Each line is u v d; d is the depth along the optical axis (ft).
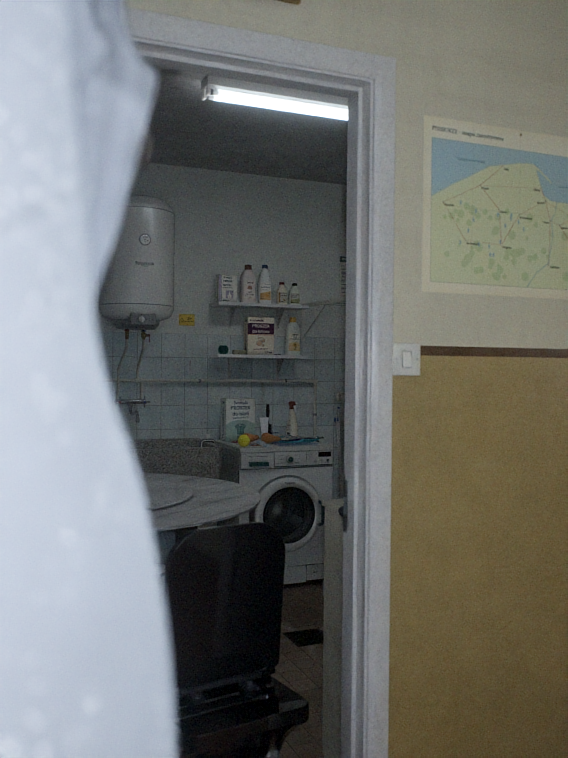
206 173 16.083
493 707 6.539
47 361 0.910
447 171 6.279
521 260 6.583
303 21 5.773
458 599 6.385
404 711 6.195
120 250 14.063
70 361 0.952
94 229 1.152
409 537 6.192
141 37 5.279
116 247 14.087
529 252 6.615
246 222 16.442
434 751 6.312
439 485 6.298
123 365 15.462
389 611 6.073
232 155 15.013
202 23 5.418
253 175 16.491
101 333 15.284
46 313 0.914
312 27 5.802
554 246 6.721
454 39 6.299
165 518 9.357
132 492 1.055
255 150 14.647
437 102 6.243
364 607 6.046
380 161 5.990
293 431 16.238
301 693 10.086
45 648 0.862
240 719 6.379
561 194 6.744
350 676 6.177
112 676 0.952
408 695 6.208
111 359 15.367
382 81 5.986
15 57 0.905
